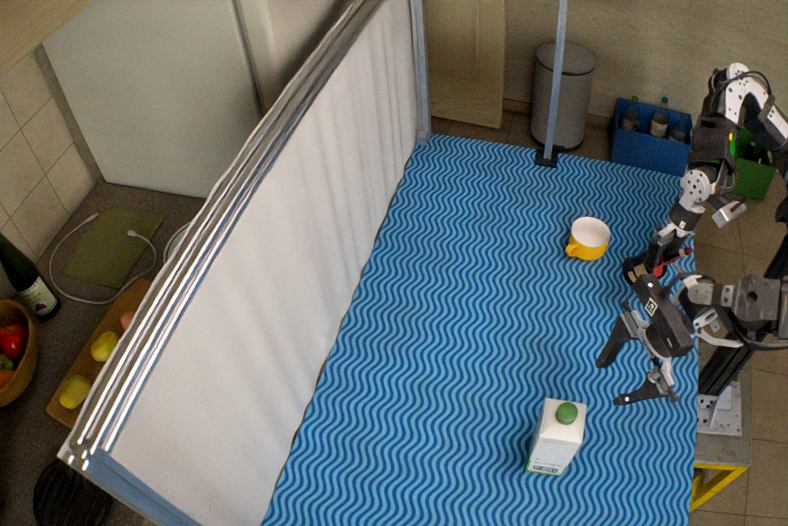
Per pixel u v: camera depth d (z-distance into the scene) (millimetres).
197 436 714
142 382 528
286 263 912
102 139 1288
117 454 545
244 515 895
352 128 1087
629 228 1337
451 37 2508
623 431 1012
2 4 682
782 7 1853
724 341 670
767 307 594
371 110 1178
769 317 588
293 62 1016
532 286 1256
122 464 554
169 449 653
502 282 1271
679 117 2519
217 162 1217
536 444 886
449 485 990
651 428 1006
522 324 1196
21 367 929
